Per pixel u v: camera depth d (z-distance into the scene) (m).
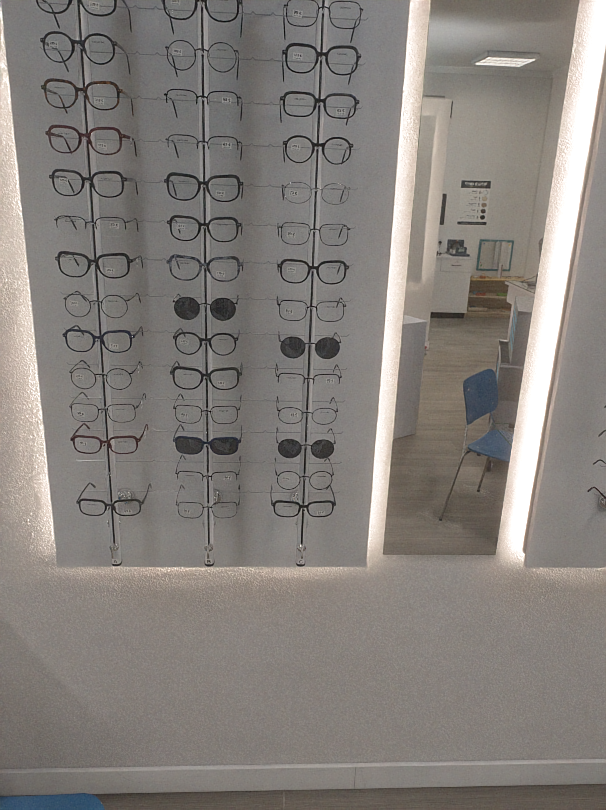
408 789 2.109
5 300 1.556
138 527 1.671
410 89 1.452
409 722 2.044
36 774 2.013
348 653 1.945
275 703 1.991
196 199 1.419
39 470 1.702
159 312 1.494
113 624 1.868
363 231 1.459
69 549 1.681
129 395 1.555
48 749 2.003
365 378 1.572
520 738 2.089
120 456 1.605
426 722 2.047
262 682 1.963
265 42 1.327
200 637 1.898
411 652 1.956
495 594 1.904
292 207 1.434
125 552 1.692
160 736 2.010
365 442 1.627
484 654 1.973
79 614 1.851
